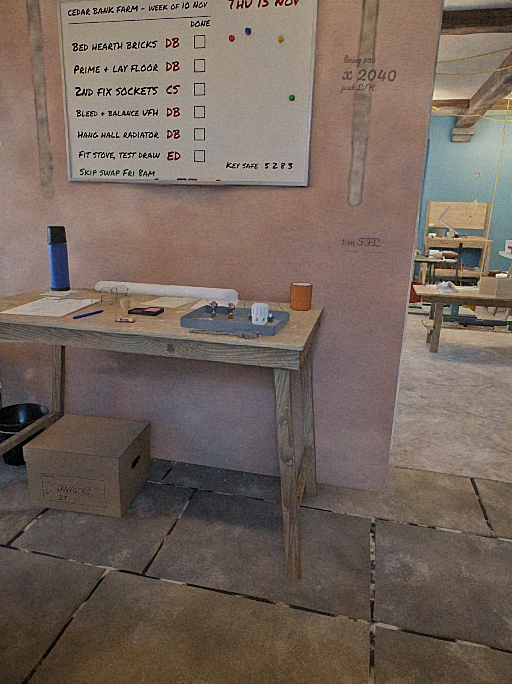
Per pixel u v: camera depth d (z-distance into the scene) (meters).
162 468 2.212
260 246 1.930
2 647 1.301
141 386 2.219
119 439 1.917
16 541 1.707
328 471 2.107
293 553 1.547
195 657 1.290
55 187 2.071
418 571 1.625
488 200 8.012
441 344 4.458
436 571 1.628
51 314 1.581
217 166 1.878
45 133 2.021
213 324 1.450
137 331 1.434
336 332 1.946
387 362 1.928
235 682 1.225
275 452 2.144
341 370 1.980
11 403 2.418
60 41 1.894
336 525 1.850
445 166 8.033
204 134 1.859
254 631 1.374
